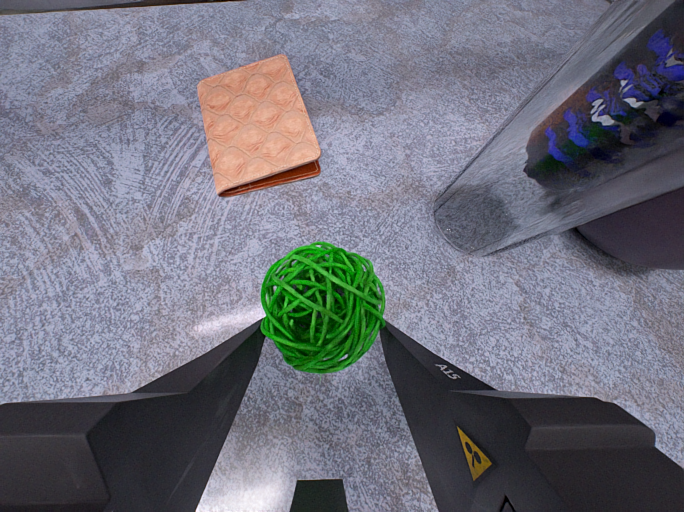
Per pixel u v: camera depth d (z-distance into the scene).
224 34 0.223
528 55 0.244
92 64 0.200
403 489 0.122
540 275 0.166
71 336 0.134
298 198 0.172
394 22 0.247
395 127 0.201
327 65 0.219
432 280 0.159
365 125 0.199
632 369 0.149
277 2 0.244
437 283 0.159
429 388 0.074
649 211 0.125
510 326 0.153
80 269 0.146
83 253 0.150
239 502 0.116
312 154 0.160
